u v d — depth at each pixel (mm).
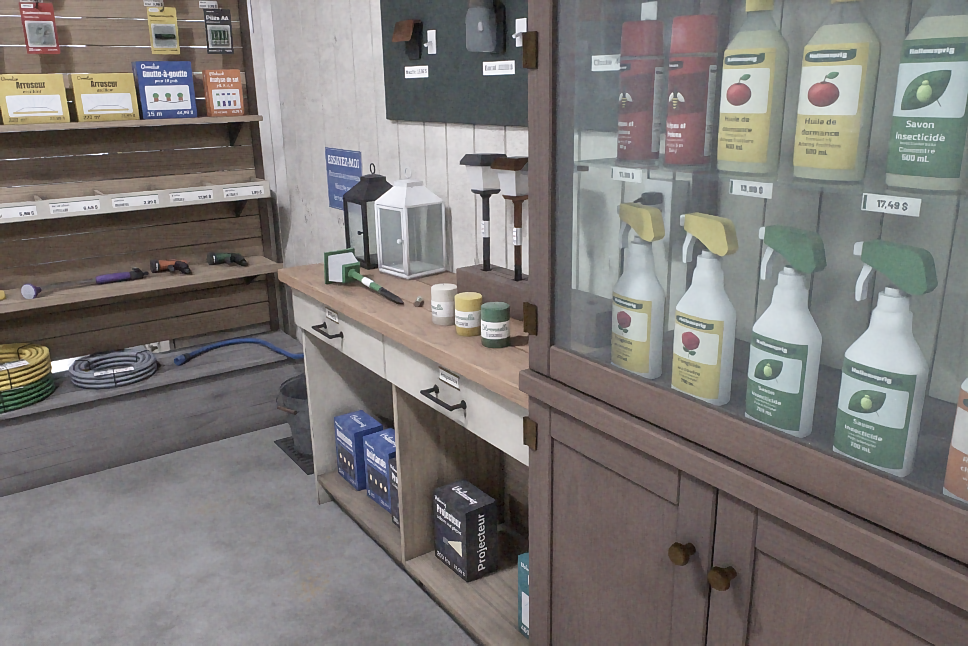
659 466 1083
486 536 1987
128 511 2565
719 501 1002
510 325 1752
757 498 935
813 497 892
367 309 1901
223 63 3074
